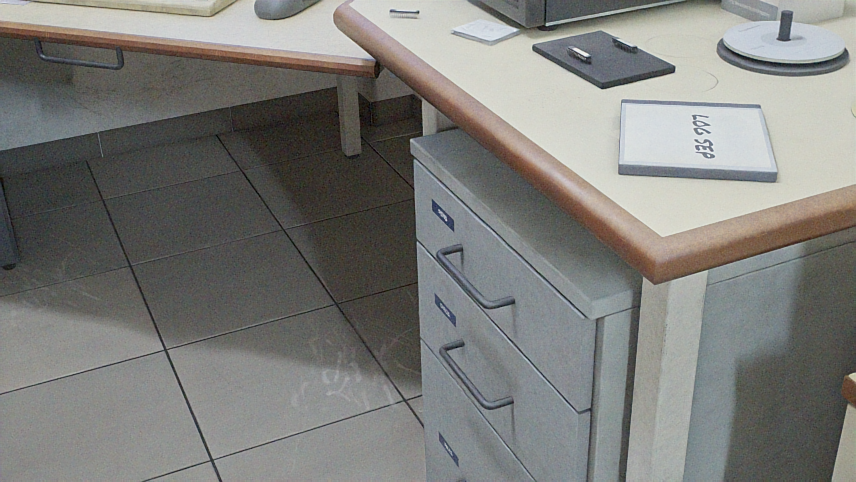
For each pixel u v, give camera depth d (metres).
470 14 1.239
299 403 1.810
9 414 1.806
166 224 2.381
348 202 2.451
